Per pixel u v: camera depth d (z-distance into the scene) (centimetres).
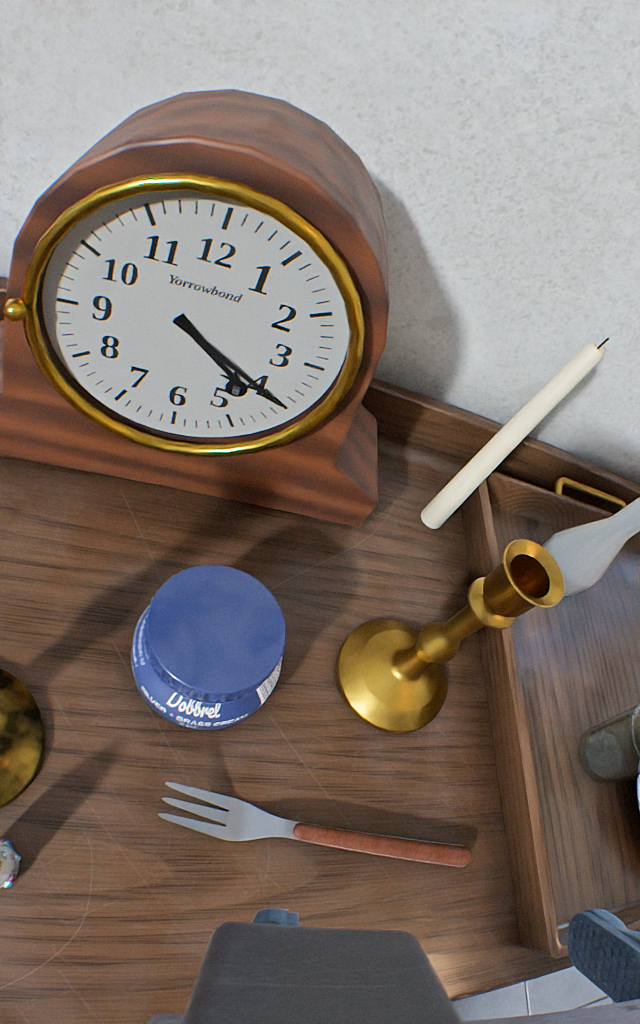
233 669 26.1
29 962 19.3
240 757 30.1
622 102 24.1
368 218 21.0
